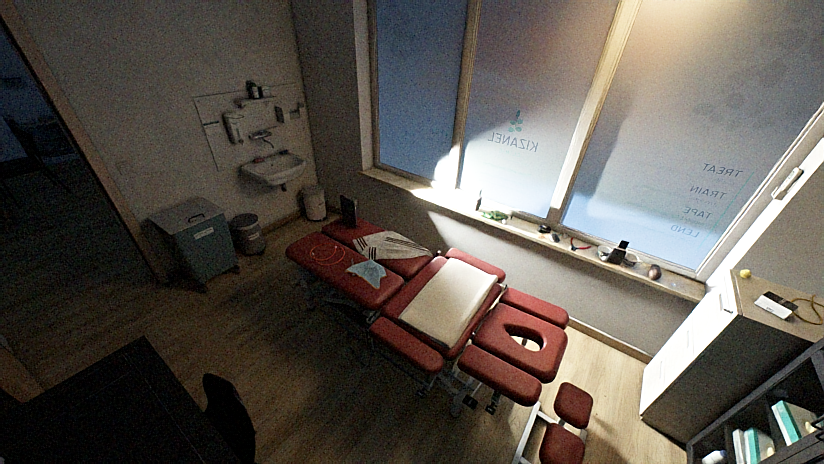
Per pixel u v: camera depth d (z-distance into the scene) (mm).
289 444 1845
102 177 2251
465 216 2778
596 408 2082
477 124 2529
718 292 1714
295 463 1769
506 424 1980
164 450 1178
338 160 3492
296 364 2263
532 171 2433
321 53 2928
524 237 2516
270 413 1982
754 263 1724
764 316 1436
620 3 1706
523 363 1598
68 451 1165
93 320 2511
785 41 1447
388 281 2089
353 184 3525
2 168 3684
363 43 2718
